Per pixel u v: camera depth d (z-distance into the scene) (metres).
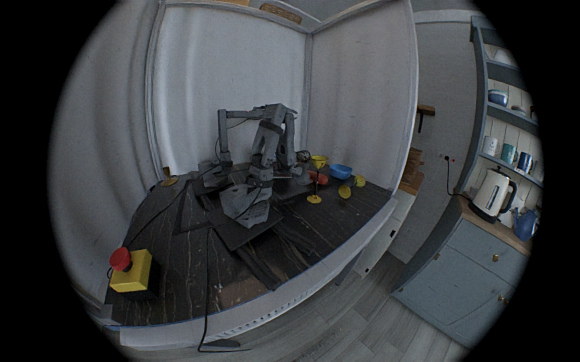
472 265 0.200
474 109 0.311
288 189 0.467
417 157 0.446
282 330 0.485
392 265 0.873
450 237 0.335
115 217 0.140
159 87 0.340
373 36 0.344
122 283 0.053
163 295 0.099
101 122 0.101
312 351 0.360
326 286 0.783
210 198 0.376
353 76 0.515
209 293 0.133
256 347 0.365
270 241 0.253
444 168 0.586
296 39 0.595
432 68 0.458
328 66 0.610
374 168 0.545
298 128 0.858
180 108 0.441
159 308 0.078
